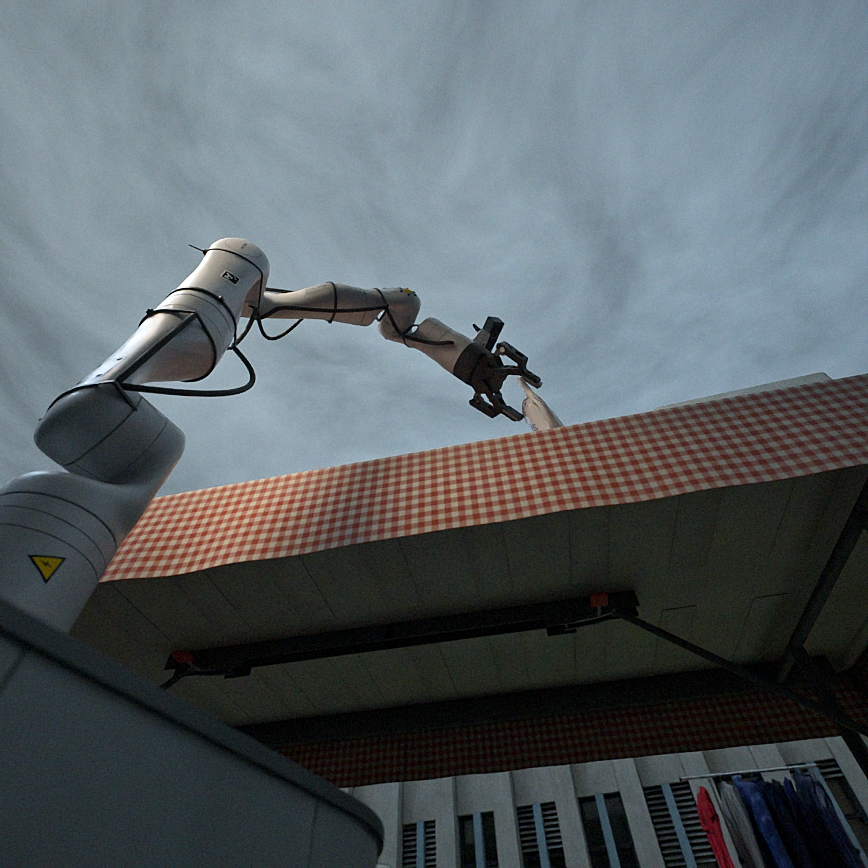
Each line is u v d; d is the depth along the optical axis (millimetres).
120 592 819
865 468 689
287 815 210
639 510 730
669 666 1031
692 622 926
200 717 184
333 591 835
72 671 151
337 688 1053
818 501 726
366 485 644
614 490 553
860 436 540
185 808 169
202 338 580
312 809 225
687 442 587
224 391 526
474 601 865
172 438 474
